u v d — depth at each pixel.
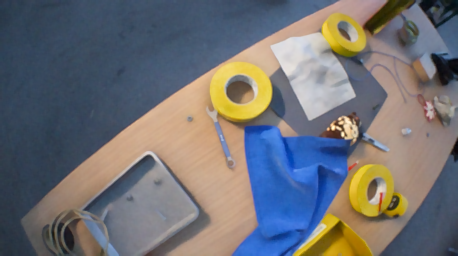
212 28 1.479
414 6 0.639
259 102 0.479
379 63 0.564
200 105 0.516
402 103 0.547
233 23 1.493
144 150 0.493
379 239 0.477
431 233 1.287
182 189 0.459
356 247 0.426
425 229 1.294
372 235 0.479
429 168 0.518
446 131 0.545
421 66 0.537
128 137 0.496
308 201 0.476
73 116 1.331
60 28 1.448
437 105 0.540
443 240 1.273
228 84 0.515
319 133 0.516
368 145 0.520
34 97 1.336
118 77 1.392
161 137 0.500
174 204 0.475
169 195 0.474
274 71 0.538
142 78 1.397
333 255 0.464
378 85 0.548
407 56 0.581
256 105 0.477
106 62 1.407
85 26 1.455
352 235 0.403
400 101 0.548
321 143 0.481
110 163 0.483
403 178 0.509
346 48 0.518
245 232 0.473
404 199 0.436
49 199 0.453
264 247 0.452
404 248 1.264
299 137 0.503
